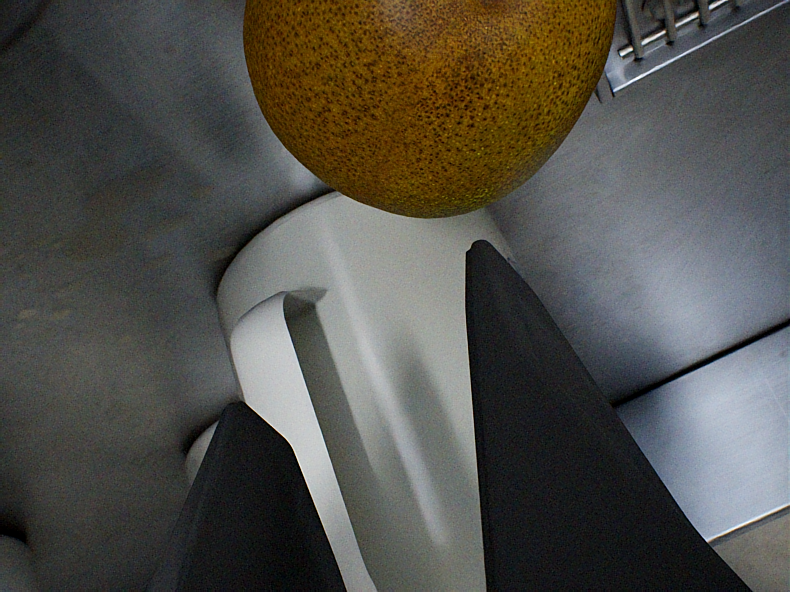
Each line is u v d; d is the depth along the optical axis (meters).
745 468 0.582
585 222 0.418
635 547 0.086
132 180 0.303
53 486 0.454
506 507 0.100
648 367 0.585
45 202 0.298
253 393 0.281
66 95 0.267
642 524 0.087
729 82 0.368
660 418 0.606
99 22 0.251
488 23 0.191
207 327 0.386
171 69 0.271
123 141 0.288
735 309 0.556
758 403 0.591
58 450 0.427
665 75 0.351
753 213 0.464
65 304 0.343
